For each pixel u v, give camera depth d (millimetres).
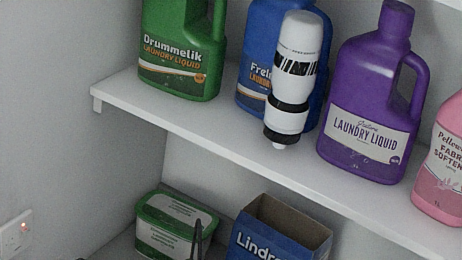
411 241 889
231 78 1300
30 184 1268
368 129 974
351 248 1312
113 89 1265
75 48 1201
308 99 1088
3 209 1239
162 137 1573
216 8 1137
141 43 1252
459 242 875
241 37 1327
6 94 1118
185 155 1569
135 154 1511
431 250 867
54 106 1225
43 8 1098
